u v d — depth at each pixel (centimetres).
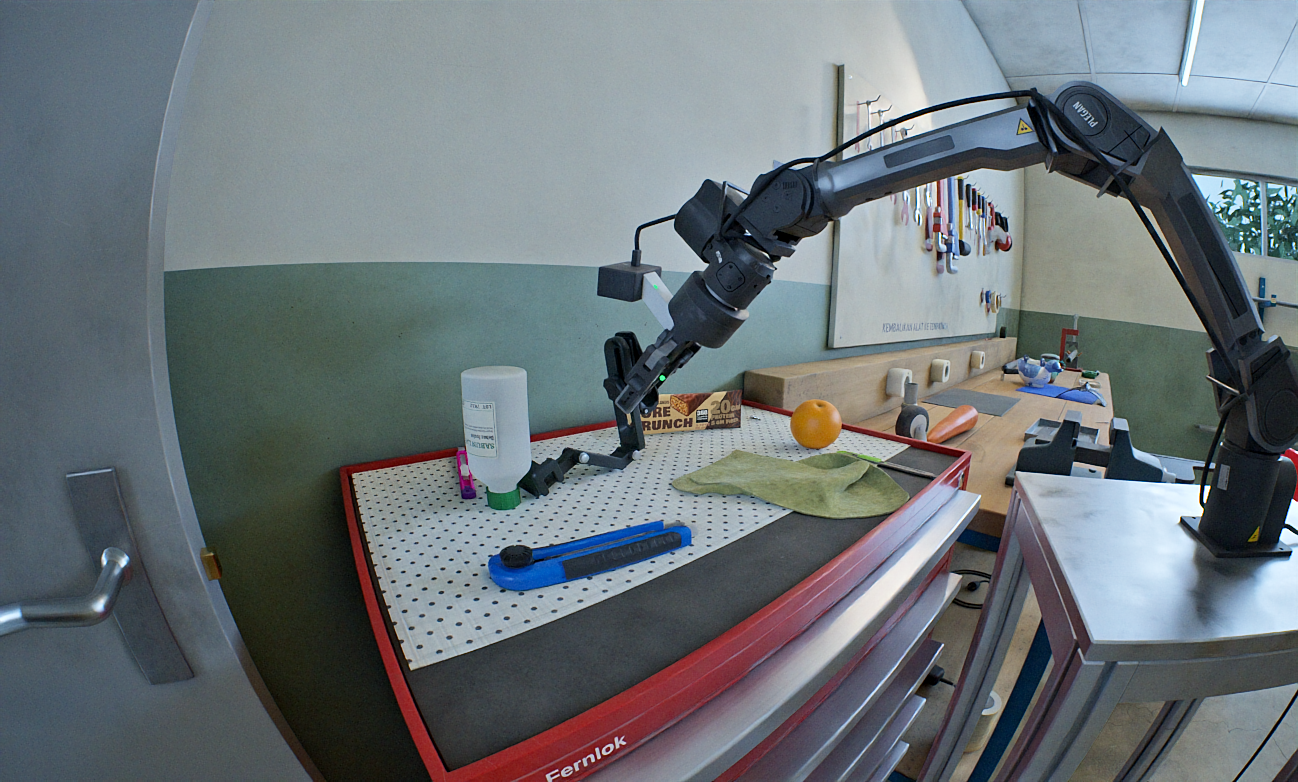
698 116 75.0
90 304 8.2
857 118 110.0
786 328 101.7
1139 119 25.6
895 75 128.7
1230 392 25.9
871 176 38.4
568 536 37.3
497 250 53.9
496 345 55.8
